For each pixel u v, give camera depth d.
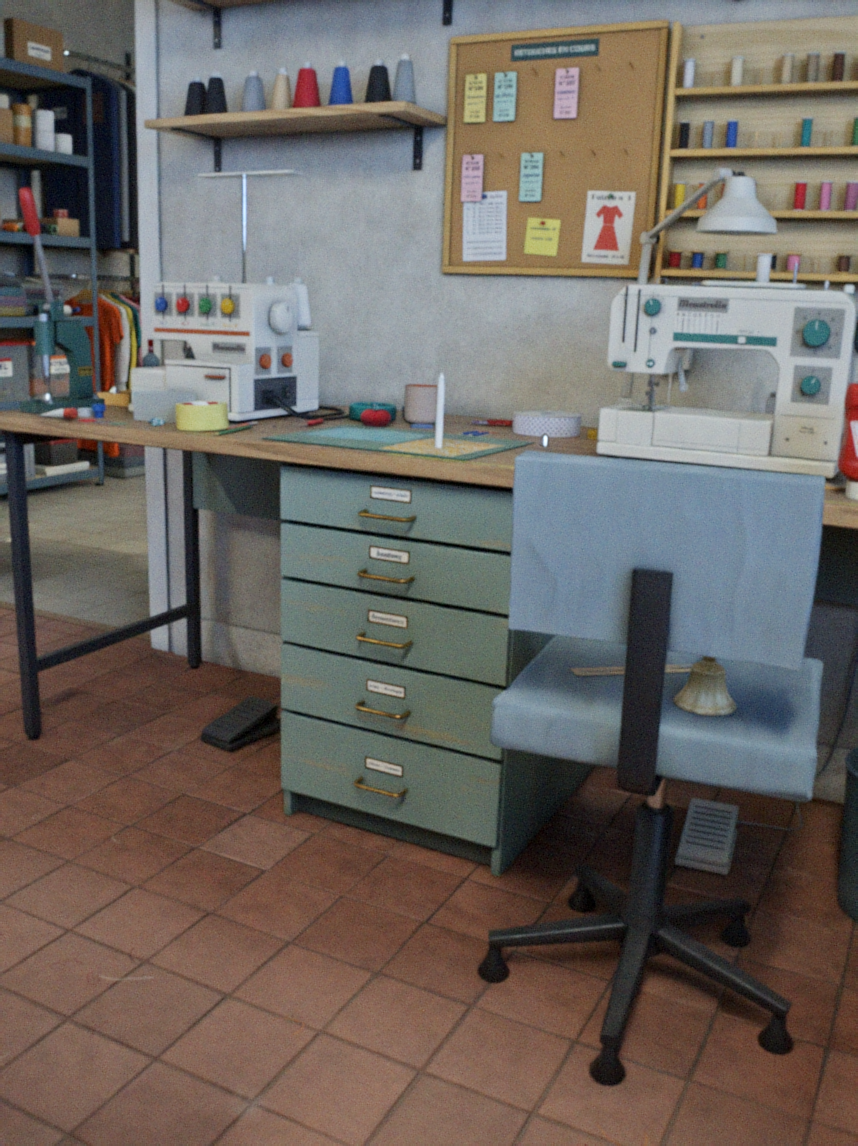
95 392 5.819
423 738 1.909
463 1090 1.388
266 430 2.070
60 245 5.508
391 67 2.390
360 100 2.443
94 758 2.355
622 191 2.200
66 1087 1.362
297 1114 1.334
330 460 1.839
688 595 1.224
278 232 2.621
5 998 1.533
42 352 2.227
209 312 2.200
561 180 2.255
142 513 5.016
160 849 1.976
